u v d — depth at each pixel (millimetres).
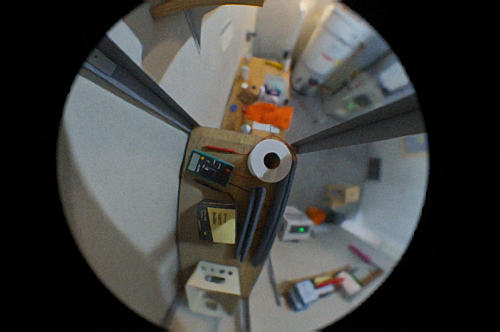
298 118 1635
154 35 81
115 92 75
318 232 1177
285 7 493
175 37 122
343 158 1628
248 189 330
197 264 314
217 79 442
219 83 485
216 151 332
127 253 103
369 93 713
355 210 1596
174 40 125
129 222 128
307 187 1596
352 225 1580
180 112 235
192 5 53
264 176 229
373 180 1406
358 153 1642
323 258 663
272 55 1347
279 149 234
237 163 332
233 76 711
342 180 1612
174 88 202
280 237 1026
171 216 296
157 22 67
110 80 57
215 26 217
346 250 694
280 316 214
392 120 55
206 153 332
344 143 145
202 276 234
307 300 228
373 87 634
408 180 613
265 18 707
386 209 901
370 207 1276
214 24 205
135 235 137
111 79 57
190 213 324
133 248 122
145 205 179
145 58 94
